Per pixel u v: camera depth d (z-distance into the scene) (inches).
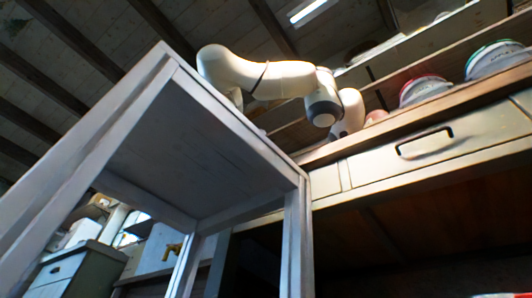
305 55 100.11
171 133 19.08
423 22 77.85
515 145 18.57
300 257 16.06
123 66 110.15
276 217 28.05
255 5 82.60
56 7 95.22
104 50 105.74
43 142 149.59
